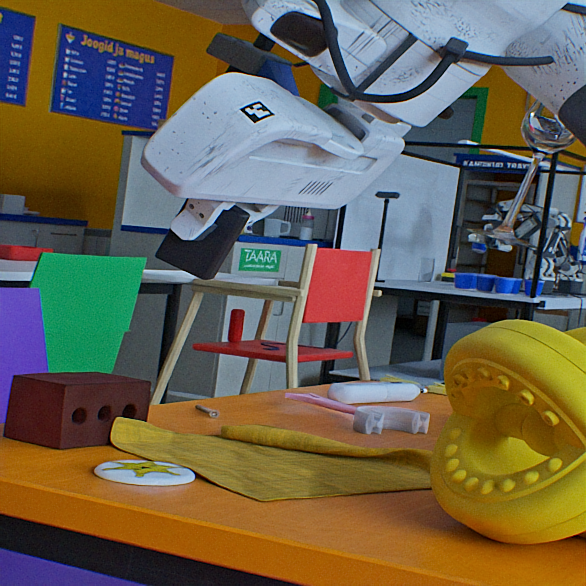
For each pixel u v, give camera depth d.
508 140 7.606
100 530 0.664
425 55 0.646
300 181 0.726
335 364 5.697
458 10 0.637
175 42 8.153
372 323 5.946
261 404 1.084
